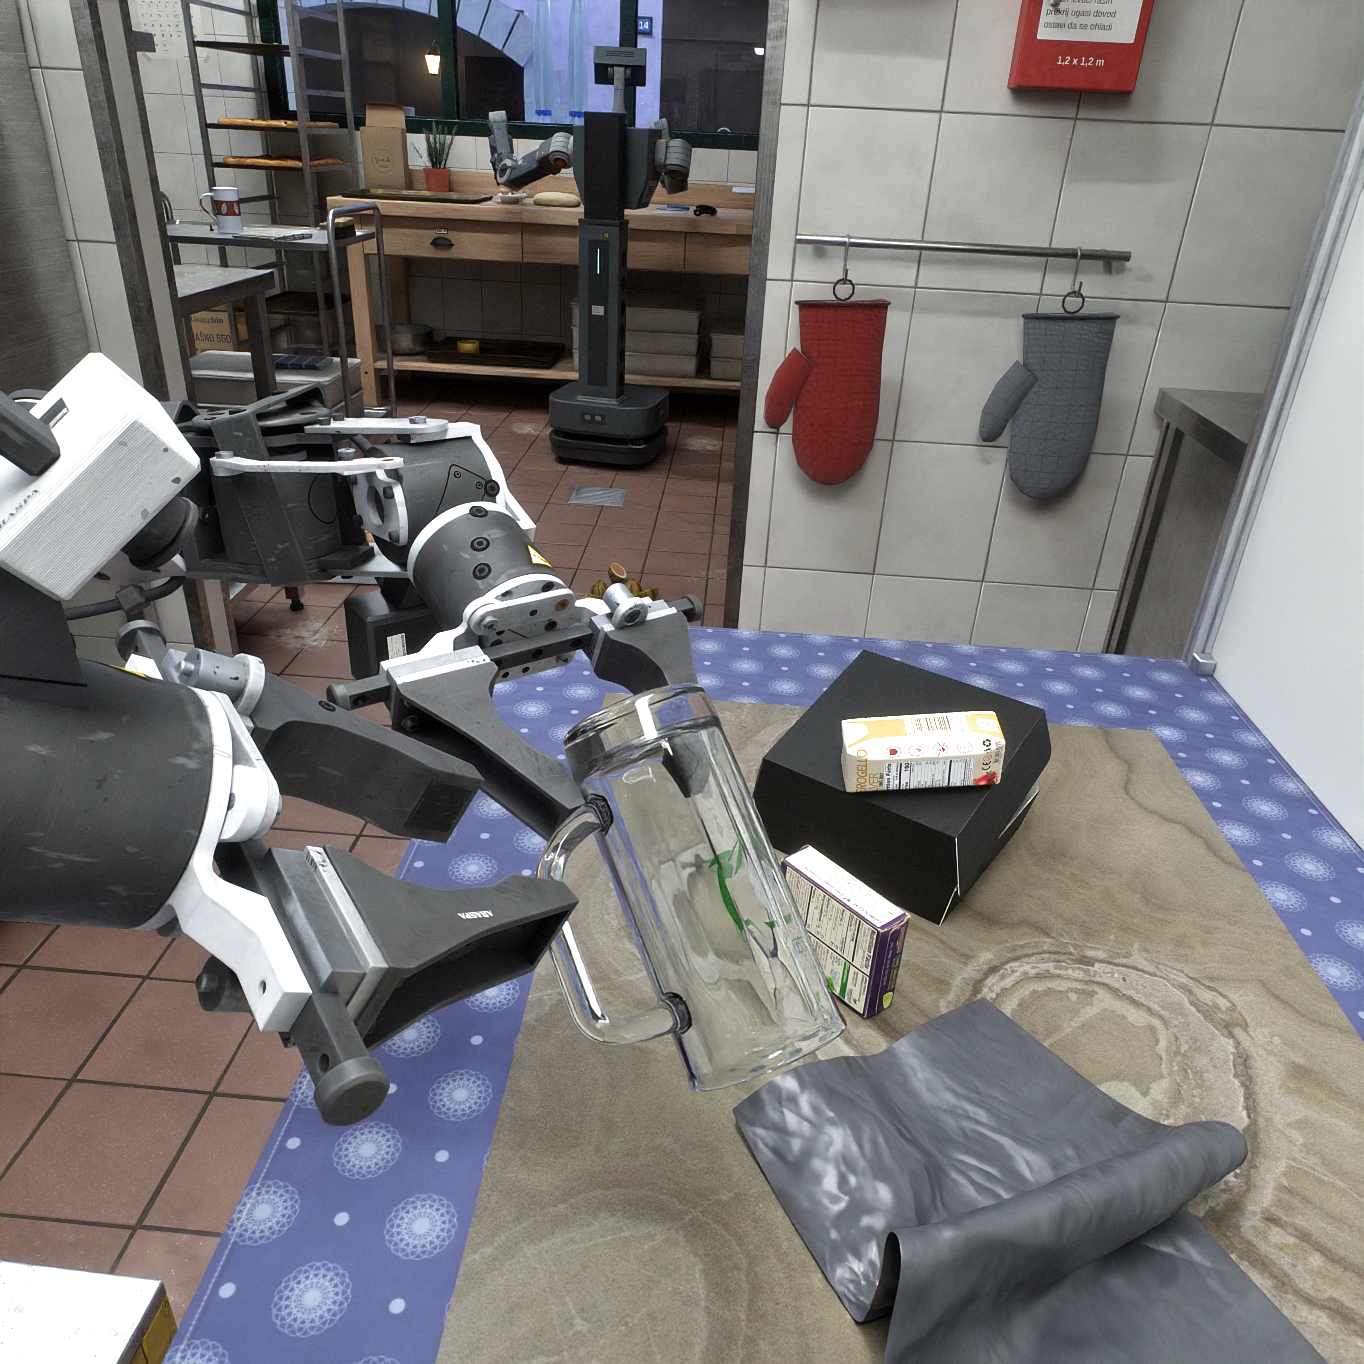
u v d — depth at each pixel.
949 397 1.787
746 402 1.815
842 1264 0.500
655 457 4.396
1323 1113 0.598
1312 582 0.929
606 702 0.987
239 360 3.837
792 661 1.087
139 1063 1.508
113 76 1.680
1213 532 1.557
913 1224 0.517
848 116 1.600
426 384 5.408
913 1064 0.612
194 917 0.212
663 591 3.129
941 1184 0.541
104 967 1.672
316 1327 0.471
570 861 0.772
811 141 1.620
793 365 1.701
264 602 2.936
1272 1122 0.591
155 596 0.531
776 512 1.906
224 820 0.222
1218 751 0.962
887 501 1.882
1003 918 0.737
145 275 1.809
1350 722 0.860
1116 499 1.851
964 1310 0.447
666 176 4.132
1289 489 0.977
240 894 0.217
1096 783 0.899
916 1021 0.647
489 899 0.260
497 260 4.605
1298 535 0.957
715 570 3.297
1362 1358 0.476
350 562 0.511
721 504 3.884
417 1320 0.475
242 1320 0.472
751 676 1.053
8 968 1.659
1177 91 1.554
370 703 0.412
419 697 0.399
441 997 0.254
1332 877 0.800
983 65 1.556
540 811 0.406
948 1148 0.563
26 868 0.197
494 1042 0.621
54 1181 1.337
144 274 1.806
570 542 3.460
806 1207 0.525
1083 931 0.728
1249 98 1.551
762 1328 0.476
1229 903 0.763
